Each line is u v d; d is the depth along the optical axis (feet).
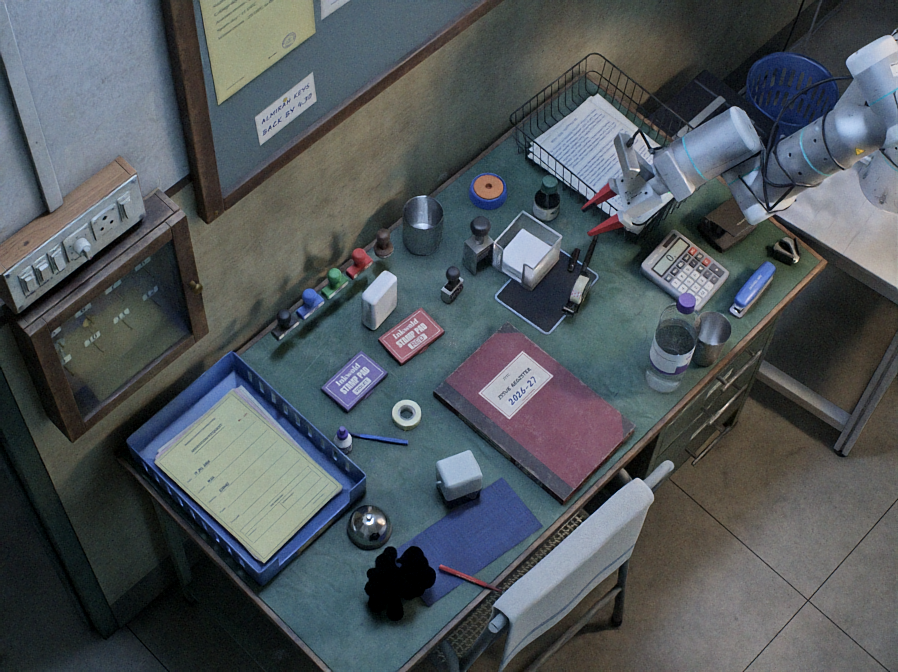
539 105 11.127
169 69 7.485
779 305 10.256
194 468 9.470
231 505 9.353
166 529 10.400
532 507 9.466
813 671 11.532
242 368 9.739
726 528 12.127
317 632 9.017
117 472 9.861
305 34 8.096
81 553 10.226
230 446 9.554
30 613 11.594
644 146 10.833
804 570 11.958
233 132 8.201
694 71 13.115
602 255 10.415
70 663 11.404
